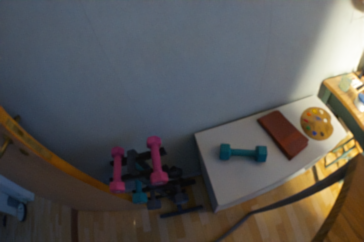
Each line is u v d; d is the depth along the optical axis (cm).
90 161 71.0
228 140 61.7
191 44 37.1
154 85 45.4
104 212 107.7
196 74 45.4
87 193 60.1
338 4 20.1
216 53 40.6
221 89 52.4
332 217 9.9
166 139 69.3
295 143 50.1
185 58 40.3
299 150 48.1
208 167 56.1
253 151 50.9
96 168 78.0
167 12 29.0
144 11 27.7
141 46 34.7
